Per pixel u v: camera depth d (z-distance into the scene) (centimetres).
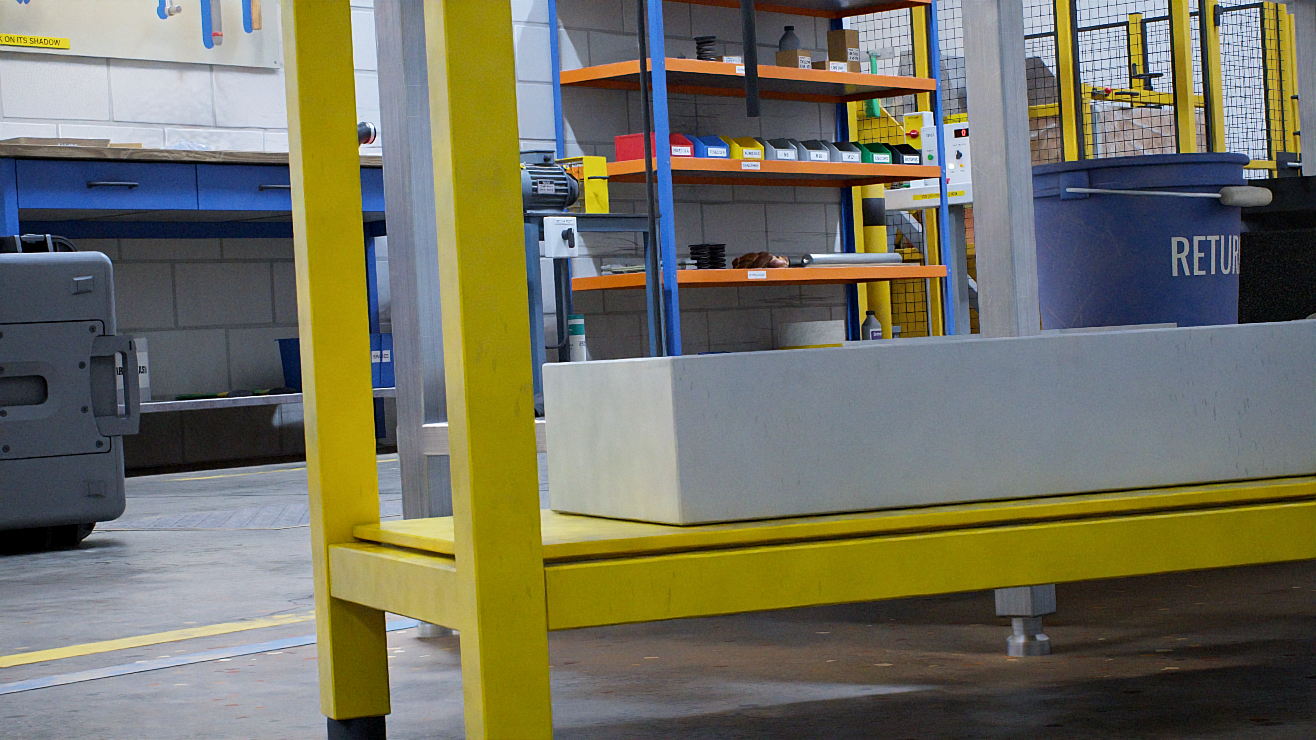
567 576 147.8
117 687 224.0
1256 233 328.4
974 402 164.8
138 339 770.2
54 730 198.1
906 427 163.1
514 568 146.6
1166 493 164.1
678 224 1026.1
